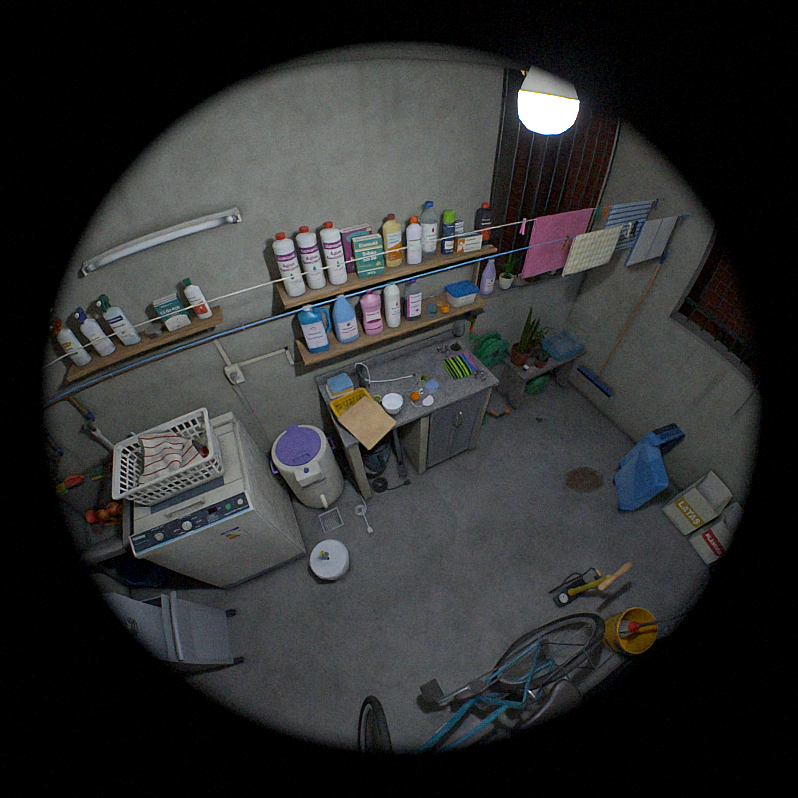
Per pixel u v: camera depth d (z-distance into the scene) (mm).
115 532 1625
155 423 1612
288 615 1853
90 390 1301
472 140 1325
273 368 1741
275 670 1645
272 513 1660
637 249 1494
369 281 1355
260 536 1591
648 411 2358
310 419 2180
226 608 1868
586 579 1927
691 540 1987
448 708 1511
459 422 2100
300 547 1975
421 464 2361
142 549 1235
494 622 1804
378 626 1814
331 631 1797
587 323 2616
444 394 1888
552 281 2320
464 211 1583
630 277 2106
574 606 1827
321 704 1530
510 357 2679
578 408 2855
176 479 1296
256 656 1691
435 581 1978
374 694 1572
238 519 1380
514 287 2164
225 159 990
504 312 2323
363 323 1597
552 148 2966
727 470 1848
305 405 2061
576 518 2201
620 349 2410
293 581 1990
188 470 1291
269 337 1595
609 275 2254
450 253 1482
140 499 1377
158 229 1034
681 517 2034
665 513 2163
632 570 1932
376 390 1924
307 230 1154
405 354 2125
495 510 2273
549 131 266
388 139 1185
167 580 1962
